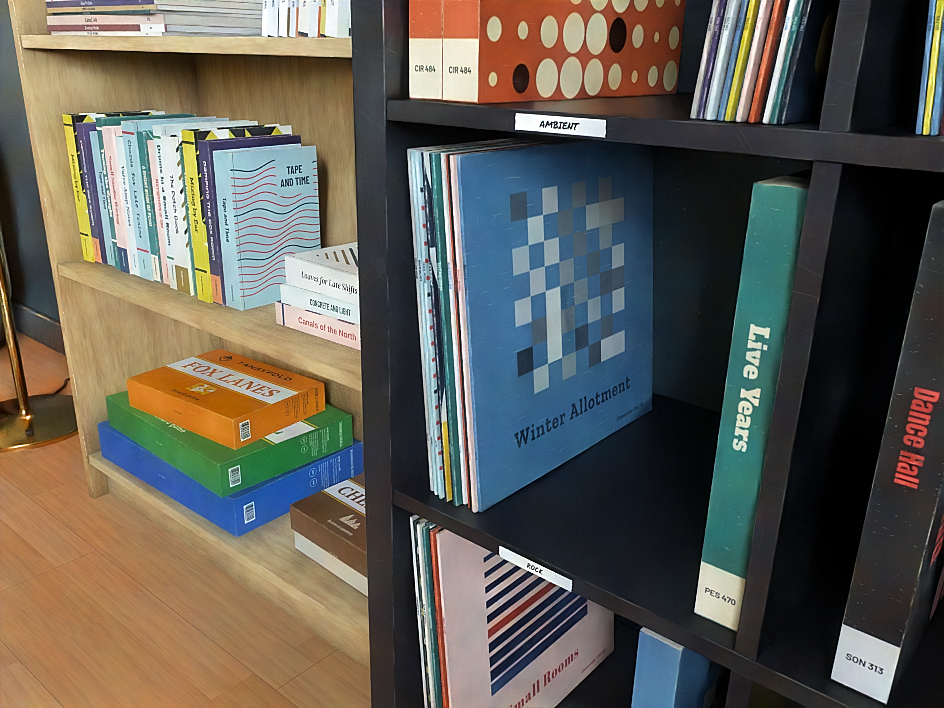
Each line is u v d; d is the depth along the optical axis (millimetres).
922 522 488
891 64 474
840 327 527
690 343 994
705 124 495
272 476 1283
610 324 869
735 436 558
